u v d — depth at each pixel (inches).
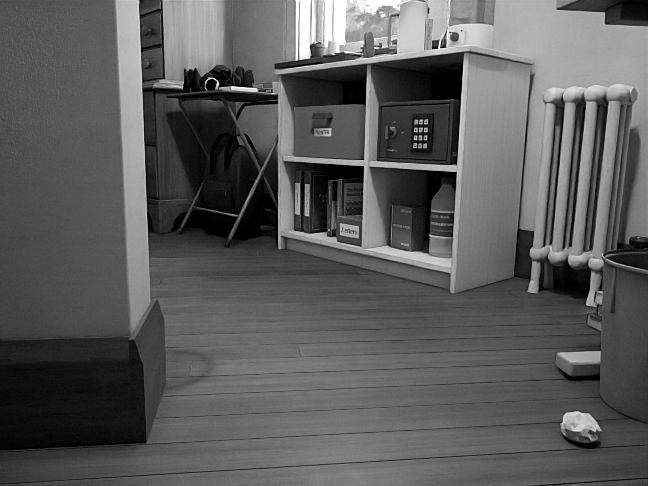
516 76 71.51
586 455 33.85
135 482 30.42
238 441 34.72
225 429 36.12
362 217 80.13
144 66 108.90
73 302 33.03
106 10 30.45
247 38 121.59
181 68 108.57
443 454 33.68
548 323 58.59
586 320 58.20
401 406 39.71
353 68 80.38
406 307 63.34
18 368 32.52
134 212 35.06
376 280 75.38
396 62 73.48
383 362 47.51
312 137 87.16
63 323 33.17
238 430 36.03
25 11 29.94
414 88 82.47
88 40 30.60
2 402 32.75
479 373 45.59
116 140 31.72
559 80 72.09
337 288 70.93
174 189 110.33
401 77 80.24
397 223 80.47
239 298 65.76
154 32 107.07
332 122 83.44
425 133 70.26
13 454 32.87
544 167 67.60
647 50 64.21
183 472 31.42
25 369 32.58
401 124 73.33
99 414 33.65
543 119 74.22
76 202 32.04
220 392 41.36
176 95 100.76
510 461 33.07
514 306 64.49
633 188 66.88
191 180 112.52
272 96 97.32
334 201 88.94
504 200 73.93
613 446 34.93
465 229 68.81
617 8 40.09
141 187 37.41
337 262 86.03
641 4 39.83
